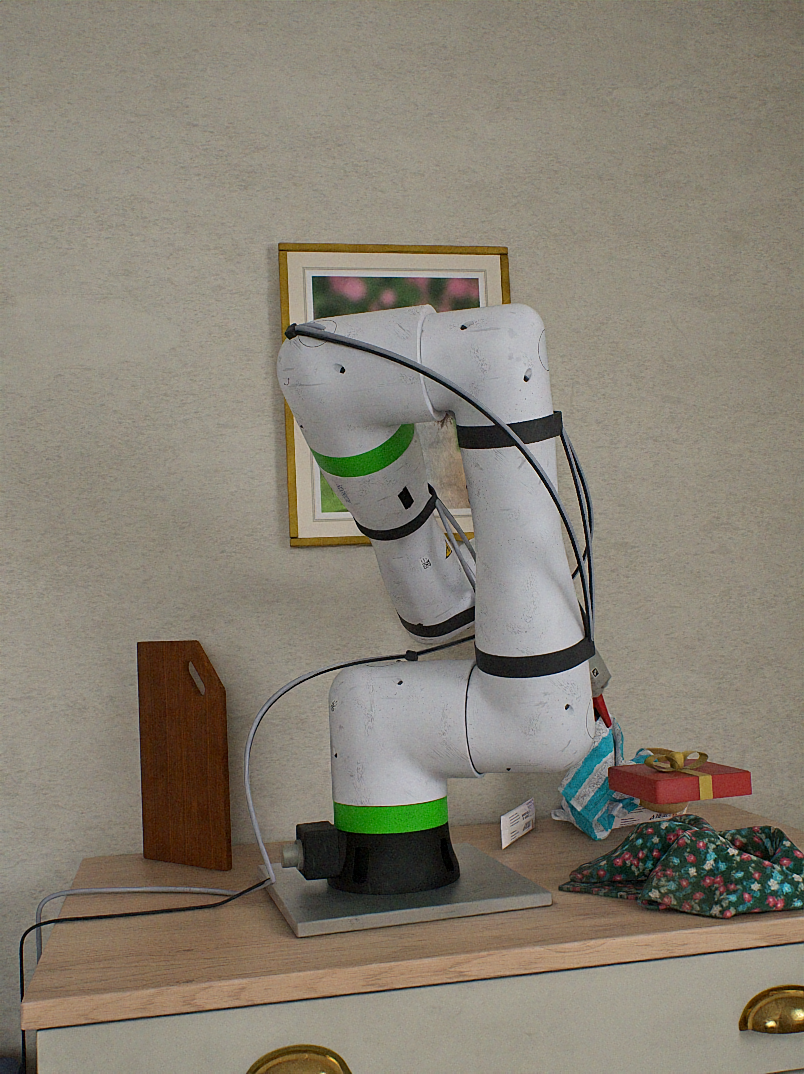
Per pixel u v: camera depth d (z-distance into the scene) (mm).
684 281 1829
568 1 1822
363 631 1688
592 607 1216
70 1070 994
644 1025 1100
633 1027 1098
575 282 1792
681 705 1780
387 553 1400
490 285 1743
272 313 1693
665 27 1853
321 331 1172
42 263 1632
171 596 1636
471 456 1169
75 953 1119
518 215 1780
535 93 1800
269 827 1642
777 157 1878
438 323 1153
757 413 1839
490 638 1204
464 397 1096
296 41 1728
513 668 1193
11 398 1611
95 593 1616
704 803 1777
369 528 1360
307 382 1178
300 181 1715
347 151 1732
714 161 1854
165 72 1685
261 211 1700
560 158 1801
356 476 1265
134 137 1670
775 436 1843
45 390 1621
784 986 1129
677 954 1101
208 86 1697
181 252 1672
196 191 1683
